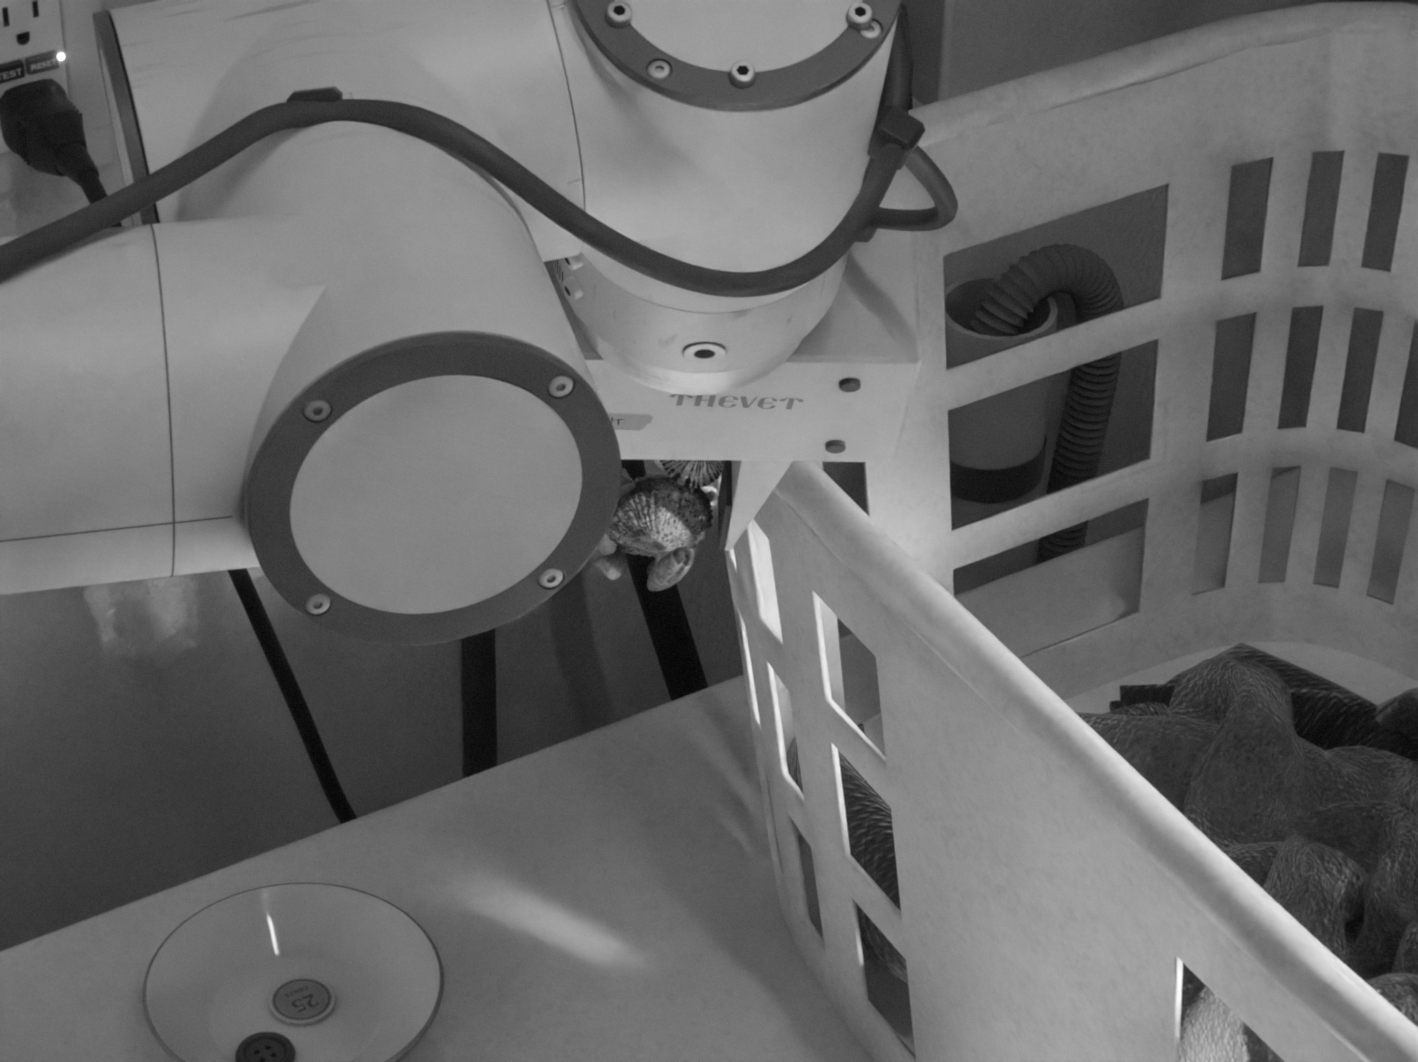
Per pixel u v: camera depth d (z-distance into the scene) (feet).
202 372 2.393
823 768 4.034
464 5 2.716
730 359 3.059
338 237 2.464
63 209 4.890
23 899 5.561
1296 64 4.512
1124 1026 3.579
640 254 2.599
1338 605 4.905
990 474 5.914
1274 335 4.705
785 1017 4.346
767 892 4.521
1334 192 6.316
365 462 2.404
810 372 3.204
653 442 3.329
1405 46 4.512
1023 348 4.507
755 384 3.224
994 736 3.565
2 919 5.561
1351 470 4.806
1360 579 4.874
